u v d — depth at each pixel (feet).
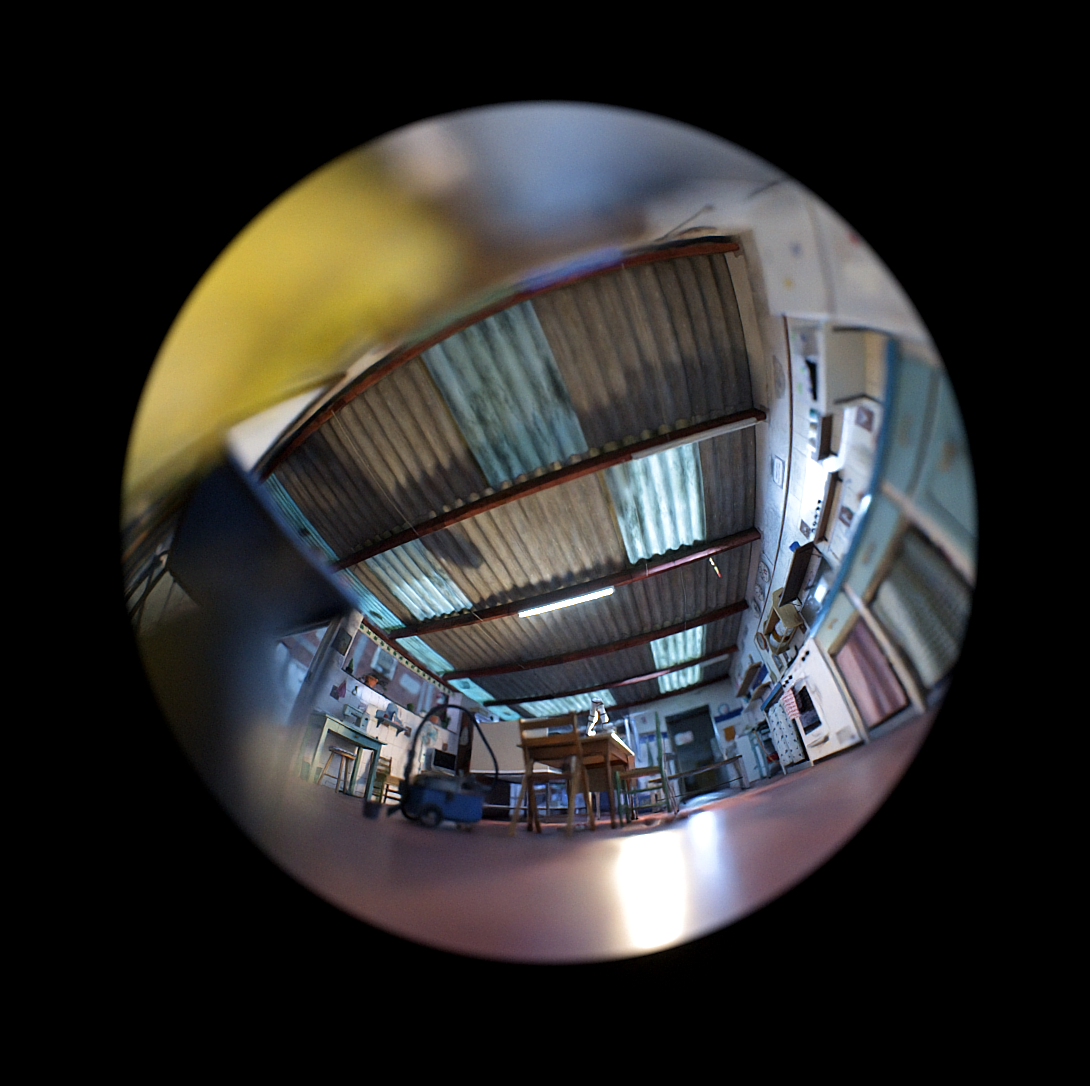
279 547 0.708
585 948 0.315
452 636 14.291
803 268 1.831
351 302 0.528
